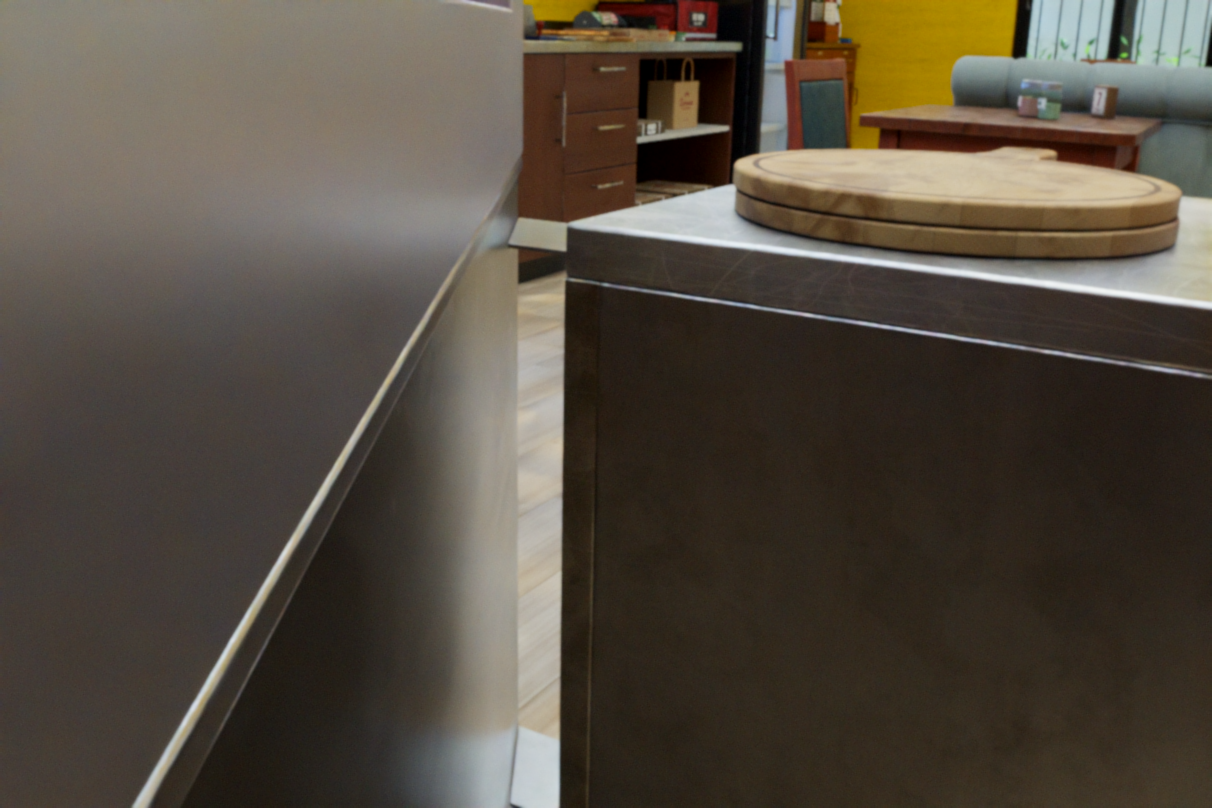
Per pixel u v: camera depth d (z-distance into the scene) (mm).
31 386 126
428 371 467
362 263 308
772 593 823
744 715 863
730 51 5605
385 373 347
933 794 799
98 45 141
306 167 246
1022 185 818
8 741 122
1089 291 663
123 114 149
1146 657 699
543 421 2947
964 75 3681
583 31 4784
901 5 7363
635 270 812
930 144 3083
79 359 138
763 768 867
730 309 782
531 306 4140
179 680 174
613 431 857
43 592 130
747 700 858
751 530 819
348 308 292
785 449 789
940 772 791
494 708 839
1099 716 724
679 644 877
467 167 555
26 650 126
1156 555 681
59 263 132
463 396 597
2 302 119
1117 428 674
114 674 150
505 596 931
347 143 286
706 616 857
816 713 830
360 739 338
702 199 960
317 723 283
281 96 225
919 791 804
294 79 234
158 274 163
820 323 752
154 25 158
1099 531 694
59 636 134
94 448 143
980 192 773
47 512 130
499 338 820
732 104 5730
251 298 208
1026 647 737
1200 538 665
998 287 688
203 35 179
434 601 499
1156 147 3512
